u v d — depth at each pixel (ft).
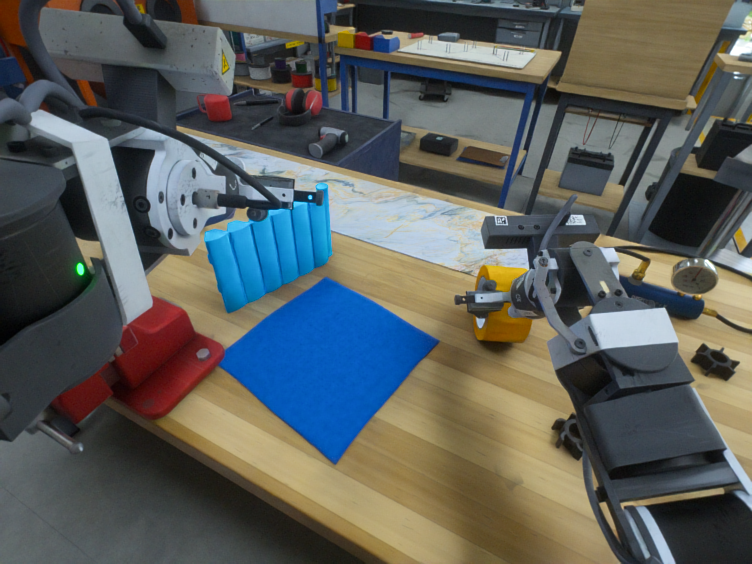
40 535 3.807
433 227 2.787
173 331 1.763
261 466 1.494
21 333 0.437
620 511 0.853
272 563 3.702
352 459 1.527
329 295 2.216
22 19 0.547
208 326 2.019
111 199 0.579
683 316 2.200
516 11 13.470
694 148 8.110
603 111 14.670
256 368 1.823
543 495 1.451
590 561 1.299
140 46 0.654
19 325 0.449
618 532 0.872
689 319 2.184
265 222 1.964
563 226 1.427
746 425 1.699
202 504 4.064
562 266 1.145
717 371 1.883
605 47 6.318
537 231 1.413
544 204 9.130
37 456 4.374
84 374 0.523
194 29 0.660
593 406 0.934
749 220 8.904
